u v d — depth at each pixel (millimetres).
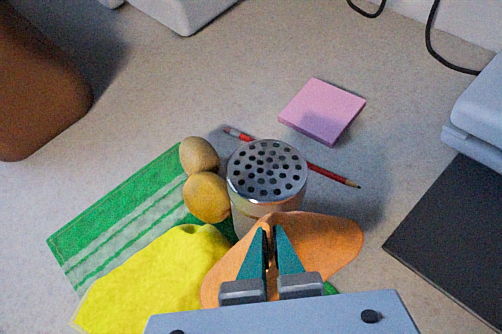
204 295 328
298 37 573
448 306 351
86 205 459
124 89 559
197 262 368
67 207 461
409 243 374
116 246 420
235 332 146
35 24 677
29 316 394
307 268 315
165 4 551
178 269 375
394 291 156
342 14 589
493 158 397
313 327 143
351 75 519
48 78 472
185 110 522
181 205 438
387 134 460
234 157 350
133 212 441
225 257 317
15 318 395
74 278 406
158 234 422
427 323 345
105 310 380
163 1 549
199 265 363
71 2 701
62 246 429
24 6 713
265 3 628
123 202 450
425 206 393
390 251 373
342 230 314
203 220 401
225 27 607
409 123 465
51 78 474
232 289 171
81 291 398
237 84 536
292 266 191
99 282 390
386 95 493
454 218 382
